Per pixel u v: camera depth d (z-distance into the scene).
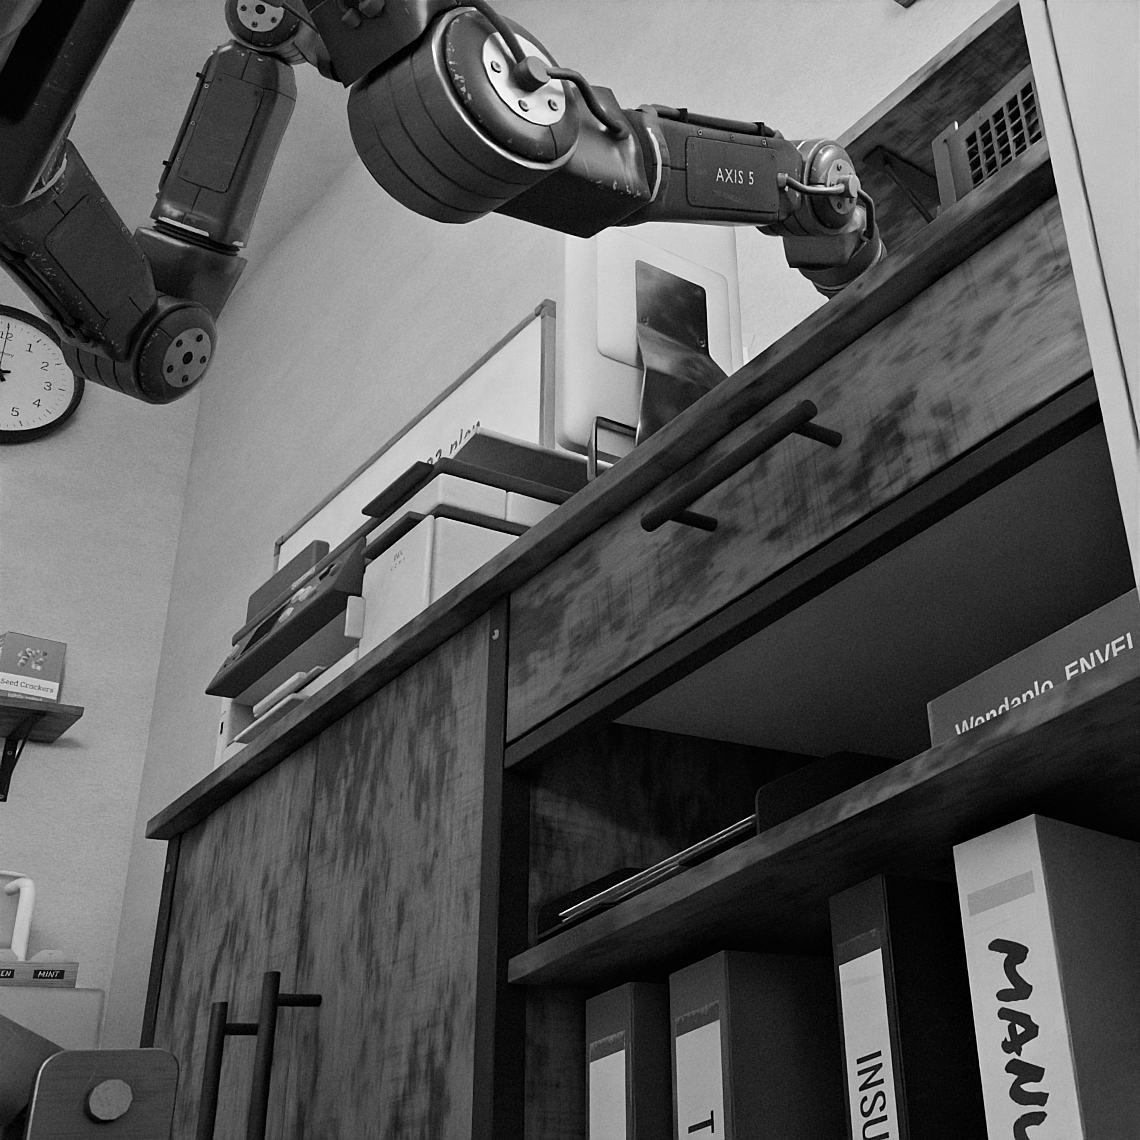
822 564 0.917
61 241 1.113
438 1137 1.020
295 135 3.030
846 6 1.975
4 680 2.738
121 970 2.703
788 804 0.931
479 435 1.457
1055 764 0.829
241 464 3.041
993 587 1.058
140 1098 0.479
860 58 1.916
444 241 2.662
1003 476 0.852
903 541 0.899
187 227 1.256
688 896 0.927
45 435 3.066
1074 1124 0.760
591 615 1.080
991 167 1.018
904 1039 0.846
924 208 1.517
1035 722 0.773
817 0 2.030
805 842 0.873
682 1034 0.983
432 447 2.415
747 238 1.976
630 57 2.368
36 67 0.831
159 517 3.163
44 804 2.771
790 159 1.003
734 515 0.995
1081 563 1.049
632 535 1.074
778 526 0.959
